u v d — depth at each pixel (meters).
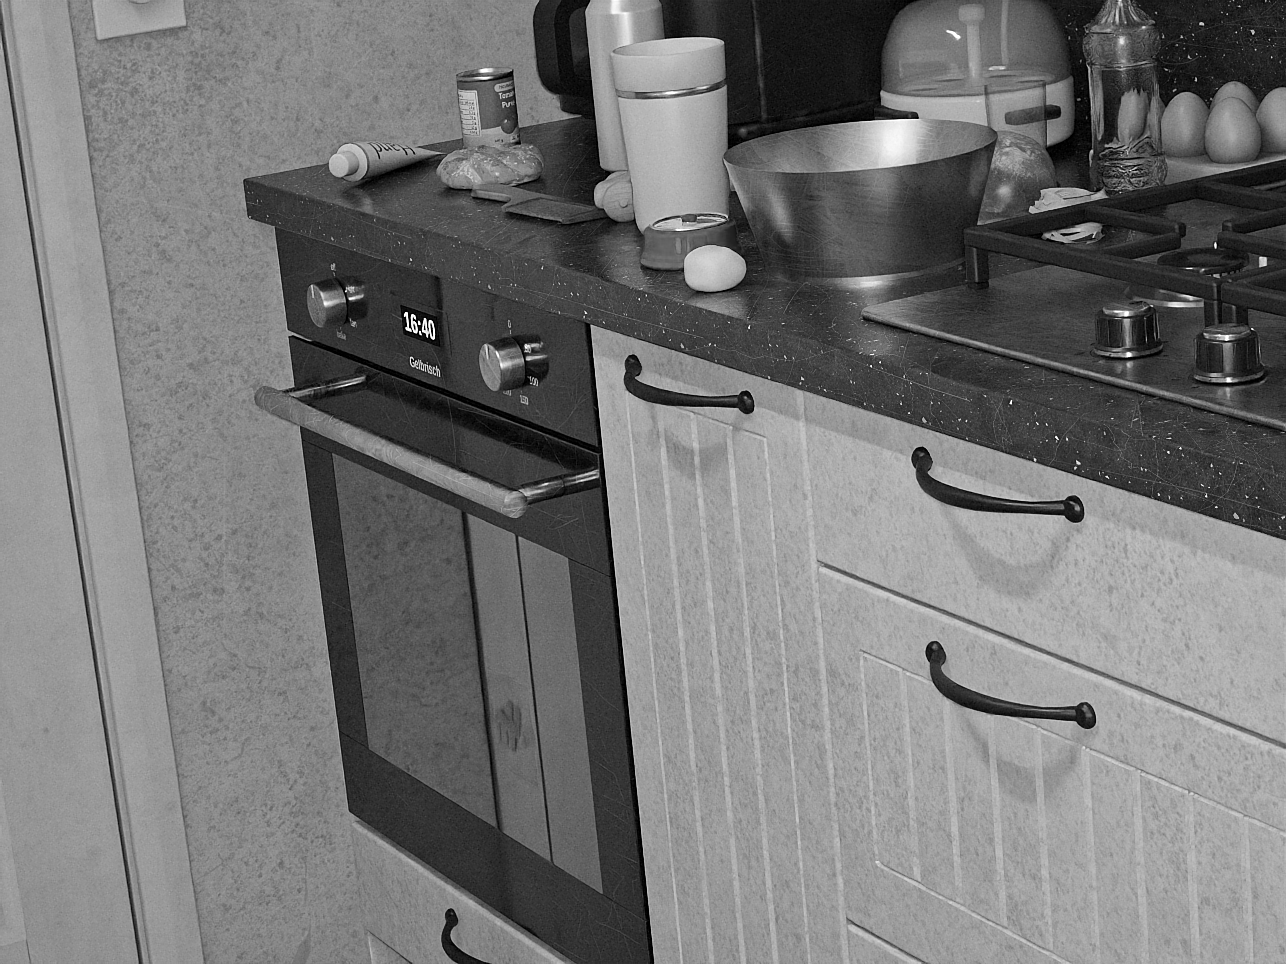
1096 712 1.929
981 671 2.032
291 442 2.980
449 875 2.883
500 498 2.469
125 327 2.874
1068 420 1.854
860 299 2.191
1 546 2.864
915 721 2.116
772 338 2.131
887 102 2.647
